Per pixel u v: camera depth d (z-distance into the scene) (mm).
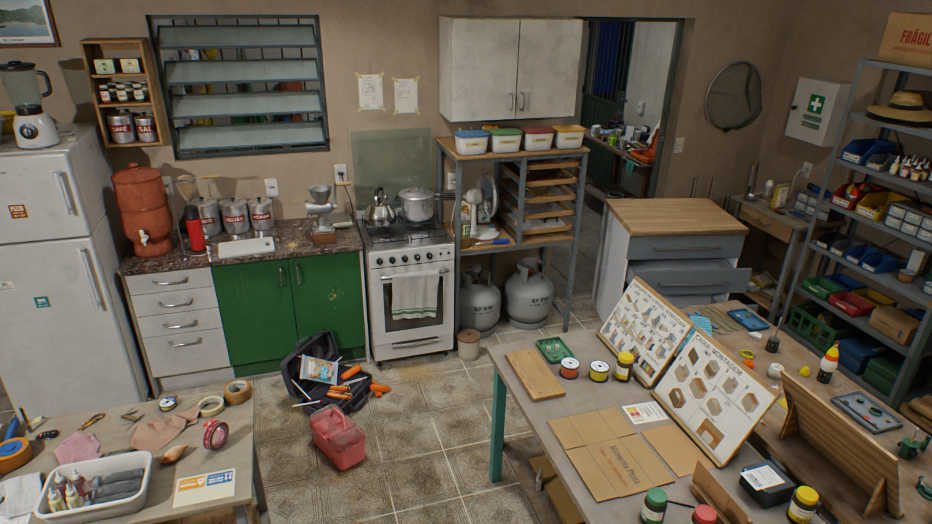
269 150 3532
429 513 2750
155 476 1891
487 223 4038
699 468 1868
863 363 3592
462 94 3399
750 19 4109
